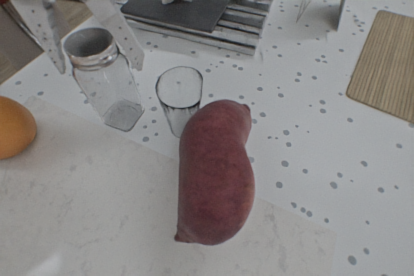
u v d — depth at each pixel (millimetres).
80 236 219
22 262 207
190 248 215
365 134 285
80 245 215
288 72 341
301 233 223
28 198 237
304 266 208
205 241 177
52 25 194
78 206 234
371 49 367
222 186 166
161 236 220
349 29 400
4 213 229
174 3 370
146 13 354
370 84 326
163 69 341
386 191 247
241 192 168
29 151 266
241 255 212
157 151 269
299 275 205
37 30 186
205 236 174
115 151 267
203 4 369
